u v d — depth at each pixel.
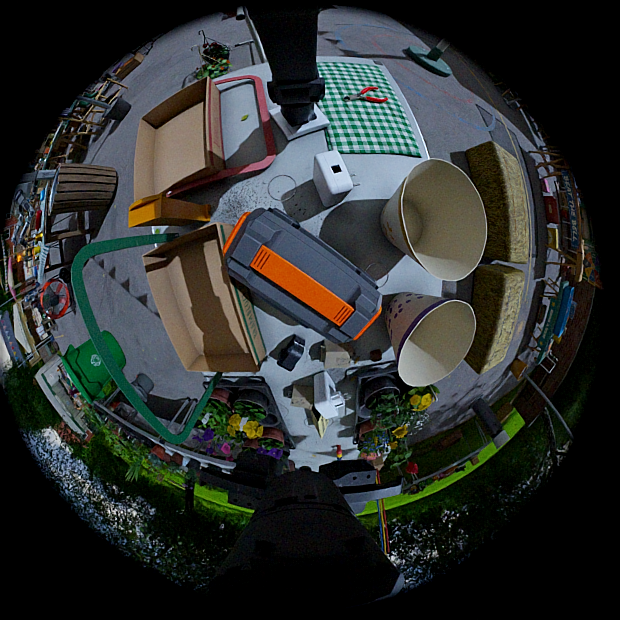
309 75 0.077
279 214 0.190
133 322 1.300
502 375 1.354
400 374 0.247
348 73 0.139
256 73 0.149
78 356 0.834
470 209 0.159
